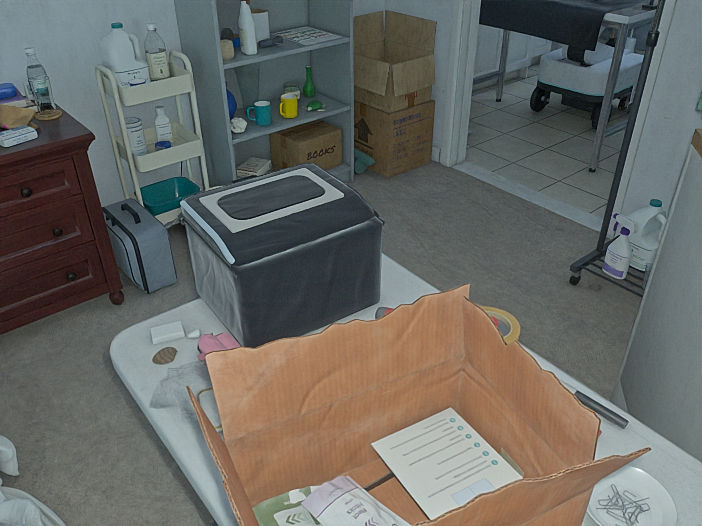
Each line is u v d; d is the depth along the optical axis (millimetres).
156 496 1742
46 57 2479
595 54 3782
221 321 1196
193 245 1193
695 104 2364
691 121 2398
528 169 3466
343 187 1207
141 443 1898
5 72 2410
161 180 3035
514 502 606
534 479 587
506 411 834
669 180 2549
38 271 2198
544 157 3596
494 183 3319
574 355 2204
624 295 2493
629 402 1822
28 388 2097
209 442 624
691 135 2417
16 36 2382
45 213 2126
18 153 1957
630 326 2333
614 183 2399
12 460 1746
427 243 2834
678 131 2450
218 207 1140
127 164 2888
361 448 904
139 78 2475
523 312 2409
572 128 3958
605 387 2072
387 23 3407
